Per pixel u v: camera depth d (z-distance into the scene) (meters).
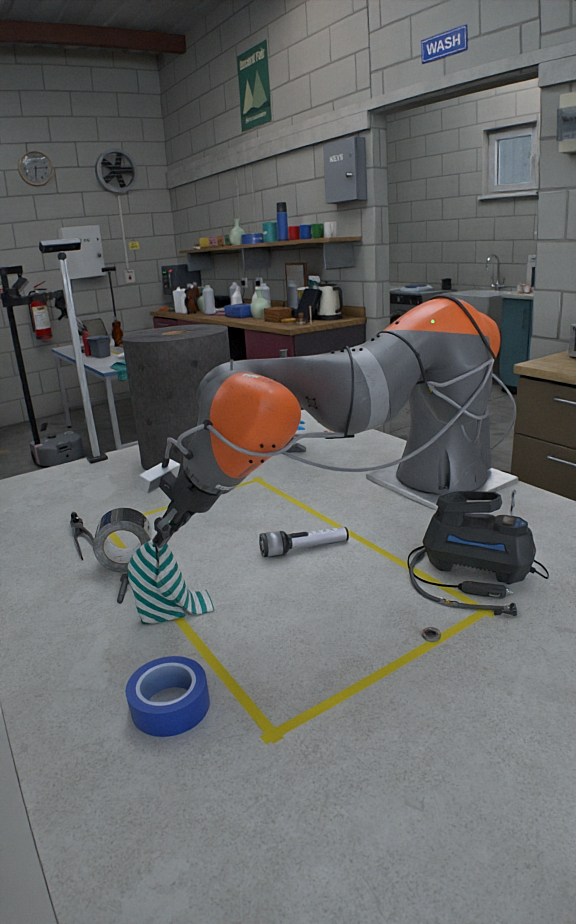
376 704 0.782
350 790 0.653
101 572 1.164
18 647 0.941
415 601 1.005
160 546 0.974
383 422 0.888
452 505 1.024
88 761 0.710
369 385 0.836
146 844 0.596
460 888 0.526
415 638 0.910
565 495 2.046
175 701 0.751
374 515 1.333
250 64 3.805
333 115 3.256
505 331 4.808
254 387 0.767
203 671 0.805
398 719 0.753
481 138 5.078
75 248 1.610
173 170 5.138
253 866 0.568
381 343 0.876
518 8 2.172
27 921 0.364
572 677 0.793
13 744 0.738
